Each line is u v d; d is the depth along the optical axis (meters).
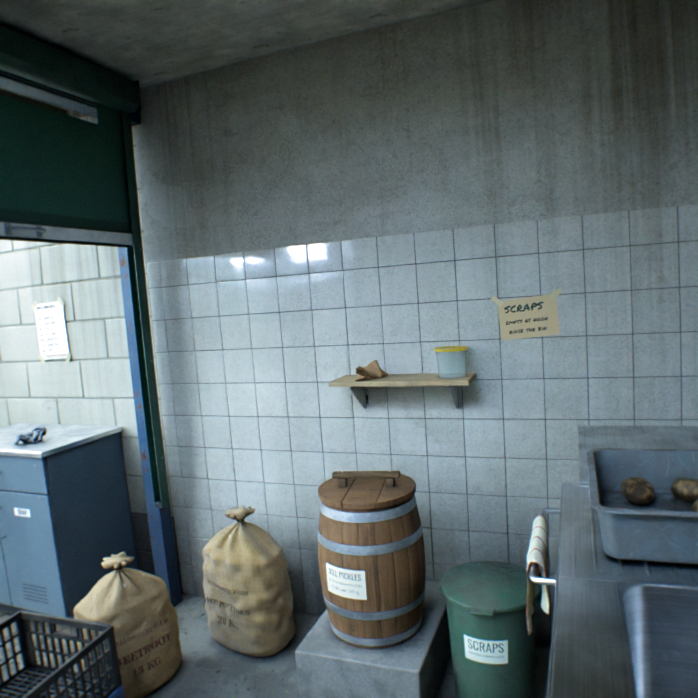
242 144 2.443
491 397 2.186
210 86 2.467
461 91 2.092
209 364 2.635
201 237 2.571
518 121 2.033
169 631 2.135
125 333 2.796
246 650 2.275
